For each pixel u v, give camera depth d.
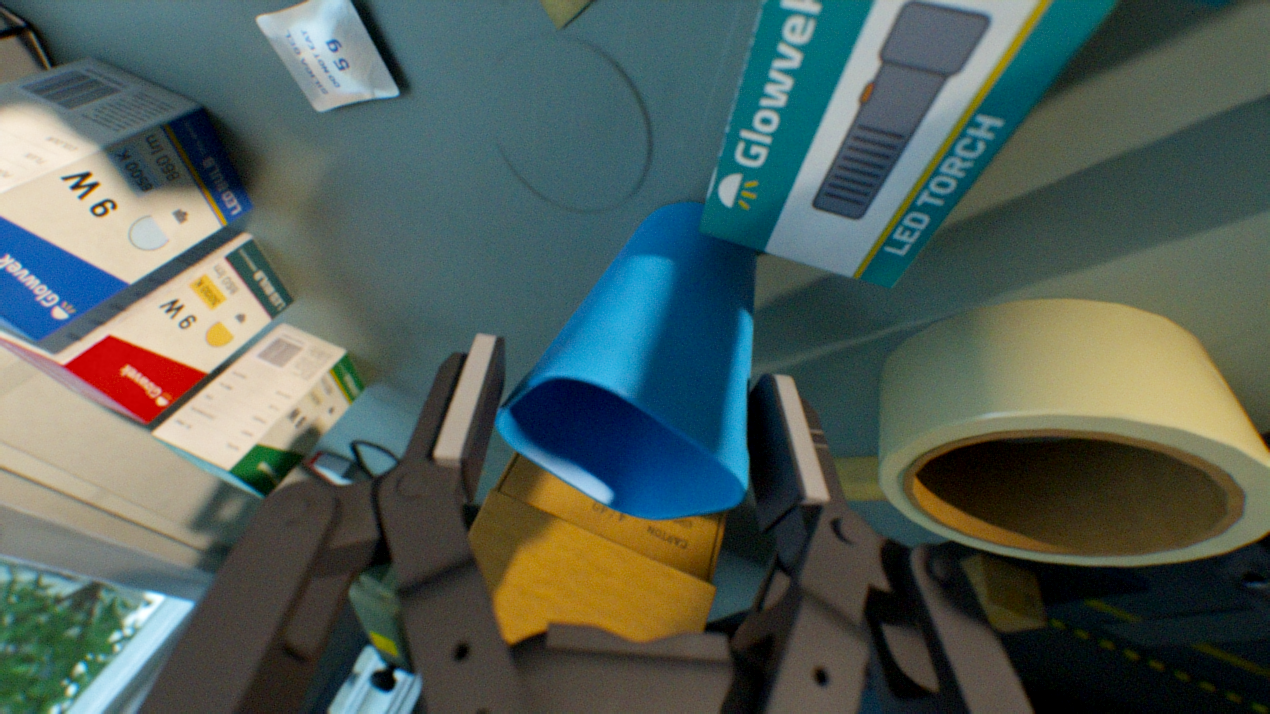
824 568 0.088
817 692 0.069
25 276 0.191
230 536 0.739
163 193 0.227
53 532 0.575
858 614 0.083
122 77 0.225
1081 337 0.137
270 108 0.213
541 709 0.067
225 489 0.693
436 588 0.071
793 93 0.091
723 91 0.140
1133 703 2.199
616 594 0.255
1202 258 0.128
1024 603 1.282
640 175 0.171
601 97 0.155
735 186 0.110
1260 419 0.156
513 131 0.176
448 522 0.082
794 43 0.085
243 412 0.342
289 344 0.383
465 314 0.283
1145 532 0.154
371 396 0.455
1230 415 0.121
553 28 0.144
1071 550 0.167
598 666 0.072
